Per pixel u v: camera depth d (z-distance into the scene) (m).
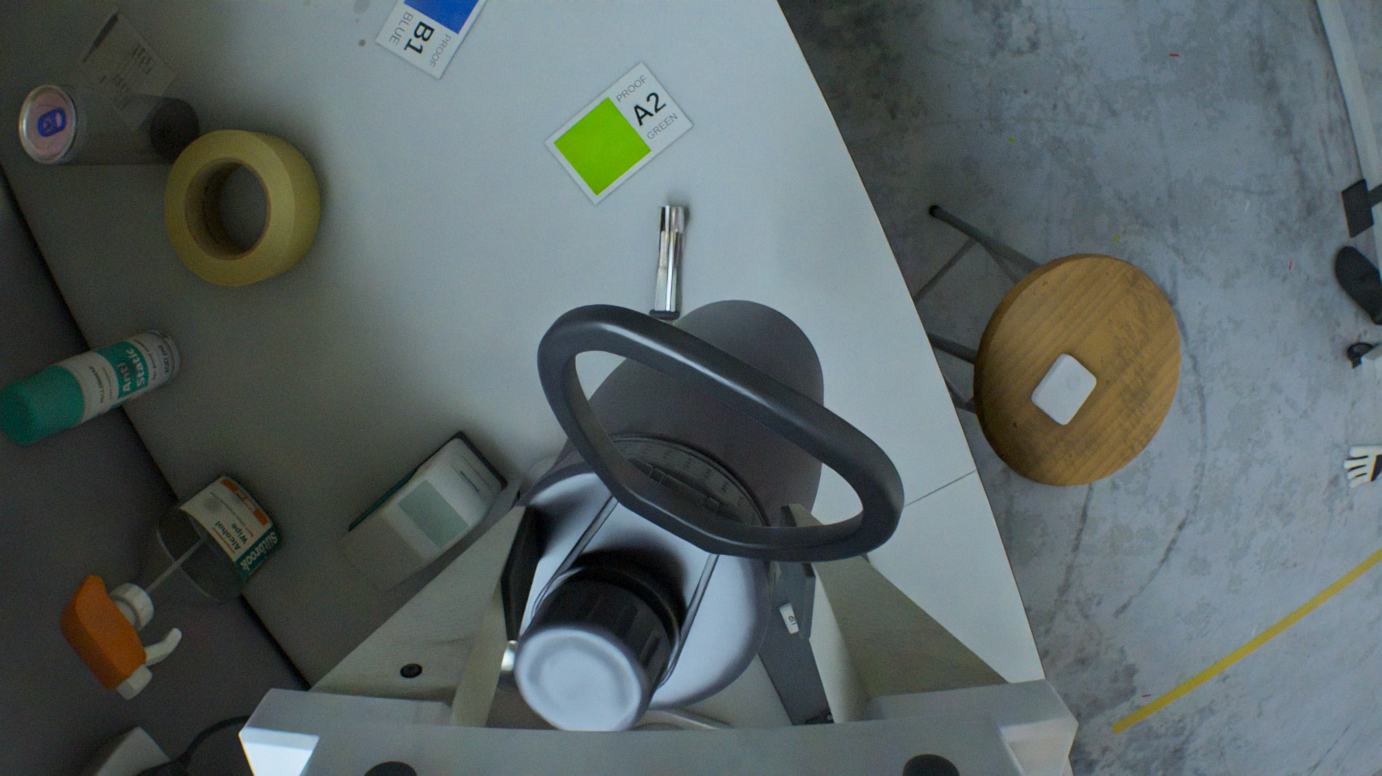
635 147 0.561
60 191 0.550
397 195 0.567
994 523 0.657
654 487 0.135
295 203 0.520
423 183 0.565
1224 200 1.466
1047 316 0.893
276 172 0.512
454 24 0.531
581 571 0.163
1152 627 1.761
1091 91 1.402
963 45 1.377
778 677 0.676
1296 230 1.486
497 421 0.618
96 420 0.579
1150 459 1.628
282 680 0.668
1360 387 1.601
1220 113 1.413
